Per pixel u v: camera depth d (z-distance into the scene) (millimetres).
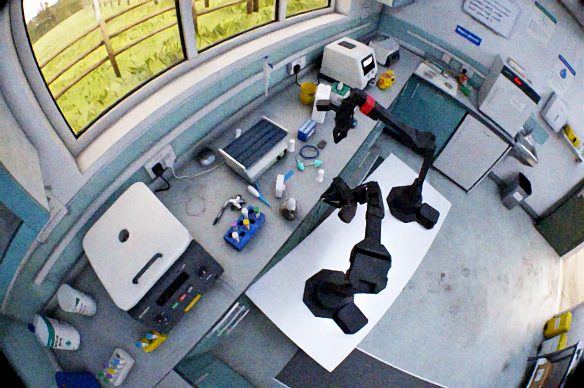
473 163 1979
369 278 490
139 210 676
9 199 181
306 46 1391
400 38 2150
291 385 1214
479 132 1738
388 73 1593
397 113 2281
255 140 1037
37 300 455
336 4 1536
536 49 1081
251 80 1145
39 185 309
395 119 781
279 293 864
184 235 653
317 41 1458
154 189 969
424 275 1731
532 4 779
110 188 732
